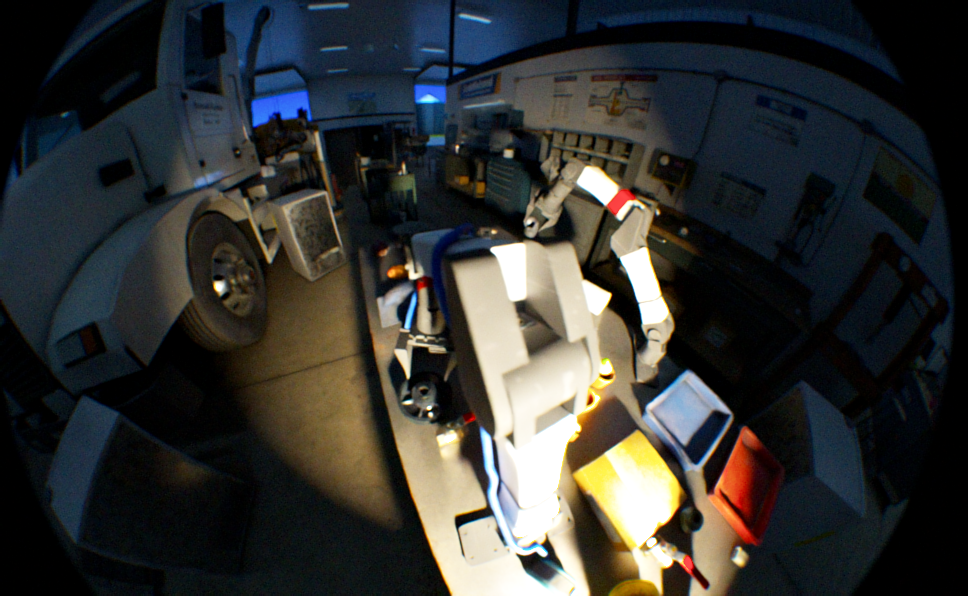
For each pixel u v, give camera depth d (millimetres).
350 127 5002
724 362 1325
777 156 895
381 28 6001
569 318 144
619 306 2153
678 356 1657
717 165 1356
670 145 1660
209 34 589
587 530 301
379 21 5381
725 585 150
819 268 808
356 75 12290
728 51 831
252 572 495
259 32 2880
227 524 570
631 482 323
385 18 5263
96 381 310
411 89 14530
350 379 1420
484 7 4794
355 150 5241
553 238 158
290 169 3233
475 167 3772
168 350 1324
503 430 125
